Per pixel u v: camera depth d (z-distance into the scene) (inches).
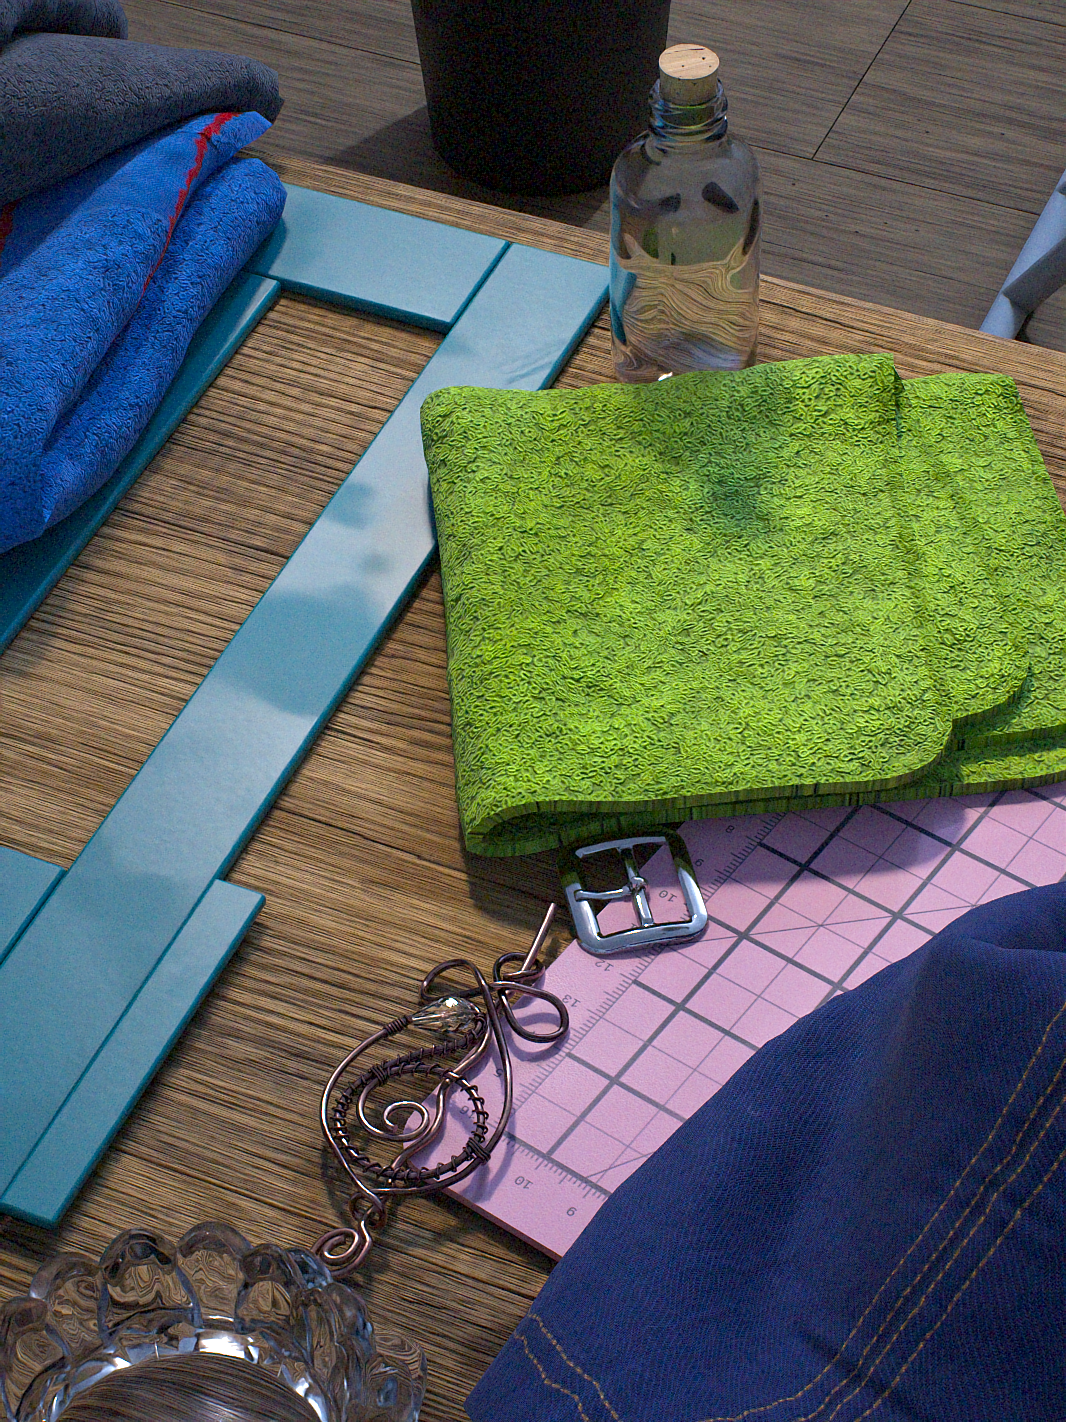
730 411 33.43
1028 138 95.05
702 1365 25.02
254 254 36.35
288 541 33.38
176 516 33.68
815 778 29.90
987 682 30.89
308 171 37.67
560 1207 27.44
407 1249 27.37
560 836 30.27
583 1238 26.26
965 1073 25.90
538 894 30.03
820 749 30.13
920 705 30.48
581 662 31.01
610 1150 27.84
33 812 30.88
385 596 32.54
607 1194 27.52
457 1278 27.16
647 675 30.98
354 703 31.77
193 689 31.95
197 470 34.16
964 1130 25.70
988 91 96.68
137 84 35.24
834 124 95.76
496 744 30.24
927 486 32.90
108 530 33.55
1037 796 30.52
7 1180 27.73
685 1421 24.30
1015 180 93.70
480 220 36.97
